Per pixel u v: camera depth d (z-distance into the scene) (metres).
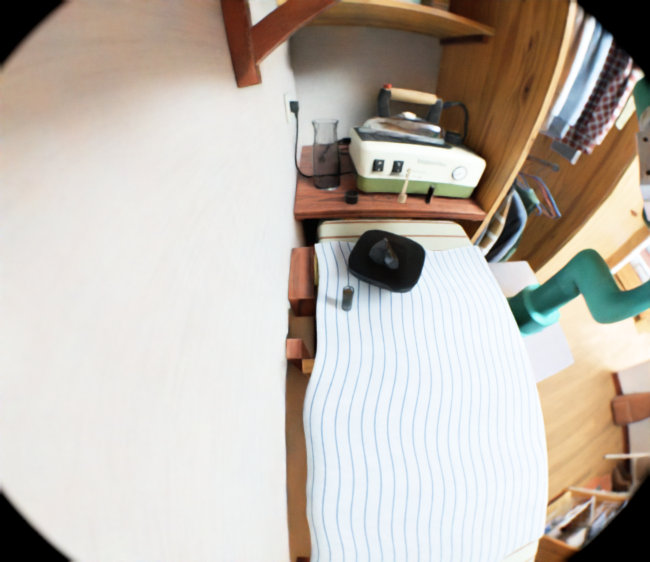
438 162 0.427
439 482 0.164
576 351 0.863
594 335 0.881
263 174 0.251
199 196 0.110
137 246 0.065
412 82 0.553
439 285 0.350
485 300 0.324
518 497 0.110
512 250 0.712
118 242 0.055
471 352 0.272
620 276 1.077
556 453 0.500
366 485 0.177
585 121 0.216
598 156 0.278
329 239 0.430
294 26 0.090
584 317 1.001
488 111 0.358
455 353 0.275
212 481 0.078
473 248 0.395
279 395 0.272
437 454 0.191
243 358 0.167
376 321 0.318
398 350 0.288
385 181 0.490
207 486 0.072
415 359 0.277
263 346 0.227
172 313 0.086
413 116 0.404
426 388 0.250
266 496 0.142
